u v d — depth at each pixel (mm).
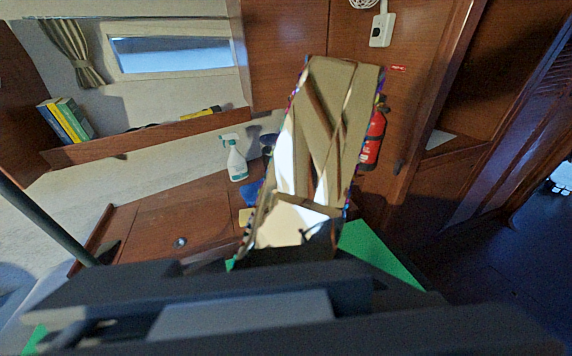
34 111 654
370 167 865
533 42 822
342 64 104
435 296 69
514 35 867
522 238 1573
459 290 1287
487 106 1009
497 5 895
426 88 605
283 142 102
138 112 877
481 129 1055
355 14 799
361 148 97
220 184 1057
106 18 702
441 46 541
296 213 81
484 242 1561
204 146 1084
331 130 99
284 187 98
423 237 1436
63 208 845
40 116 671
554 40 767
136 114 875
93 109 801
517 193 1569
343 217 82
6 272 786
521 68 870
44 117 623
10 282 795
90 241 756
